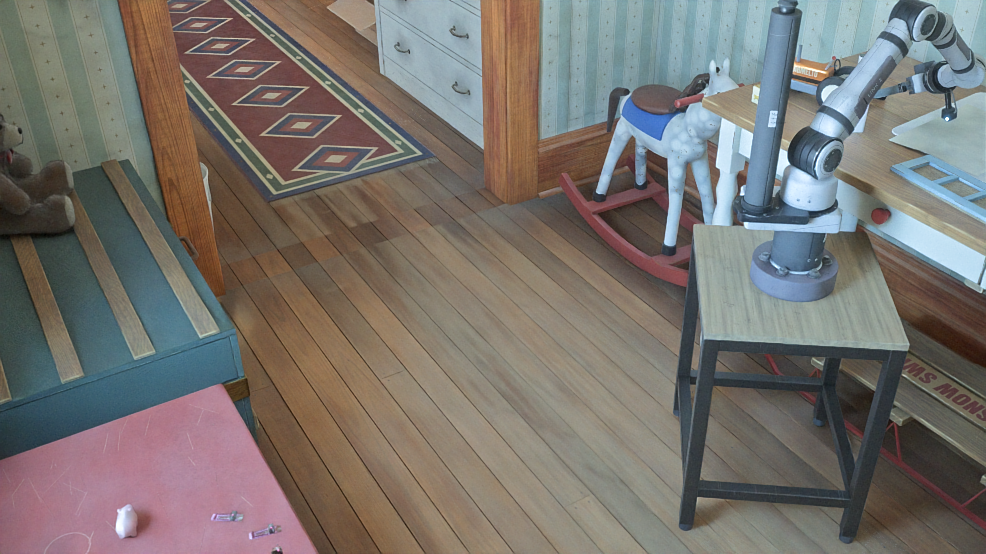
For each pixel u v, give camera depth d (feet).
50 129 8.168
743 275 6.668
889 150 6.856
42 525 5.029
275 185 11.576
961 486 7.487
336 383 8.581
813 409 8.228
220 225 10.857
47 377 5.911
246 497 5.173
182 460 5.408
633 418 8.161
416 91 13.581
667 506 7.349
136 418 5.698
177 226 9.114
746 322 6.224
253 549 4.882
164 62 8.330
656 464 7.715
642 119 9.668
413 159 12.093
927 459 7.726
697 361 8.776
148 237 7.196
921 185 6.379
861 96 5.951
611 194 11.337
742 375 7.917
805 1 9.147
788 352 6.159
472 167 11.936
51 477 5.311
